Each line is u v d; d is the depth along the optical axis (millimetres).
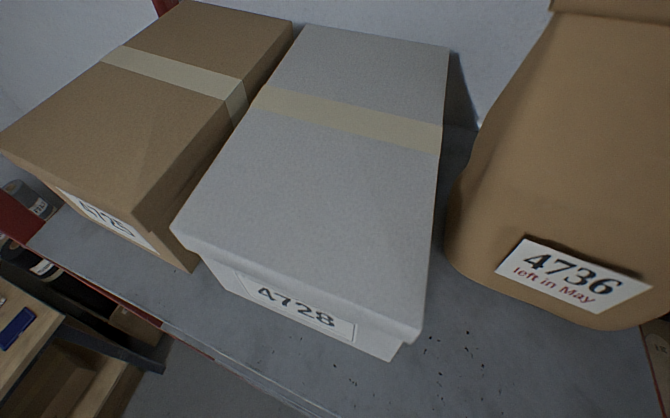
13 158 304
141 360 1520
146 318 625
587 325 294
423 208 241
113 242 381
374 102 321
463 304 324
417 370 289
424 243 223
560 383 280
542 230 250
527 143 223
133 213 250
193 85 347
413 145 281
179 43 406
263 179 263
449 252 337
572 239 246
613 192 214
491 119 274
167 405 1627
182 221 240
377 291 203
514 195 243
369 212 240
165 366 1736
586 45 184
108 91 346
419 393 279
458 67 439
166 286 345
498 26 384
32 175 1387
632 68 180
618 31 175
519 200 243
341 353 300
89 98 340
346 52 381
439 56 369
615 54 180
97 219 367
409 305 197
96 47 760
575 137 208
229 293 339
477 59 421
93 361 1465
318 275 211
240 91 353
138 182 265
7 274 1374
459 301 326
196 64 375
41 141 300
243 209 245
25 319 1018
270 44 398
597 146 205
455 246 320
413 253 218
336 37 403
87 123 314
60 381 1298
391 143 284
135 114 321
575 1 172
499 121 255
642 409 267
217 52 390
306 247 223
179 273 354
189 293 340
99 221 371
